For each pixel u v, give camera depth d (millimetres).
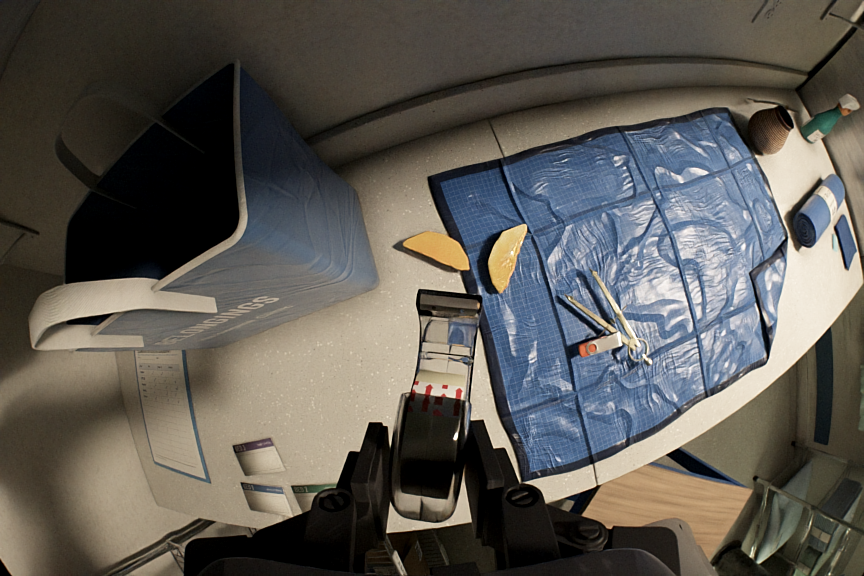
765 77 373
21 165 136
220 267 190
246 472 440
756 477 922
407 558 857
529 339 421
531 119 469
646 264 412
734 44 313
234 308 286
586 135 451
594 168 441
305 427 442
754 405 1038
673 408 371
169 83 226
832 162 358
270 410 453
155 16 144
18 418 167
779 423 971
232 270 203
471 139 475
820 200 309
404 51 323
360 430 431
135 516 378
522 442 399
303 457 435
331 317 462
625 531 57
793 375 999
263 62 267
